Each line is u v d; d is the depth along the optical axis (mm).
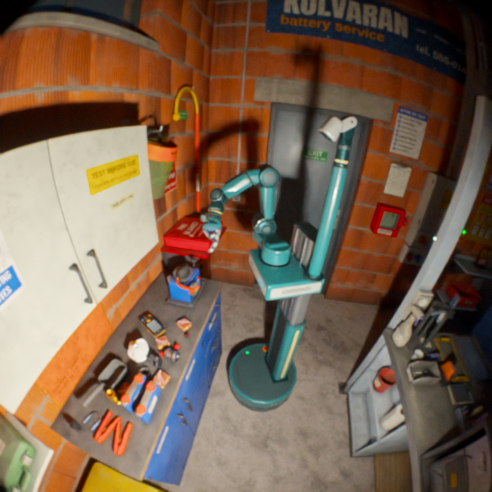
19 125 374
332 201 717
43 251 402
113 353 914
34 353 375
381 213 1866
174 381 851
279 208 2312
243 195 2150
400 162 1696
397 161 1696
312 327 2299
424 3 752
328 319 2406
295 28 1243
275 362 1460
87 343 730
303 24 1213
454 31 818
